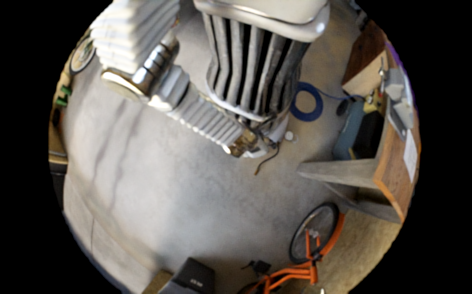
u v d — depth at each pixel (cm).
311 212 111.6
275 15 17.4
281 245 115.0
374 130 72.4
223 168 121.3
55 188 88.9
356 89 107.6
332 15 136.3
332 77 127.1
